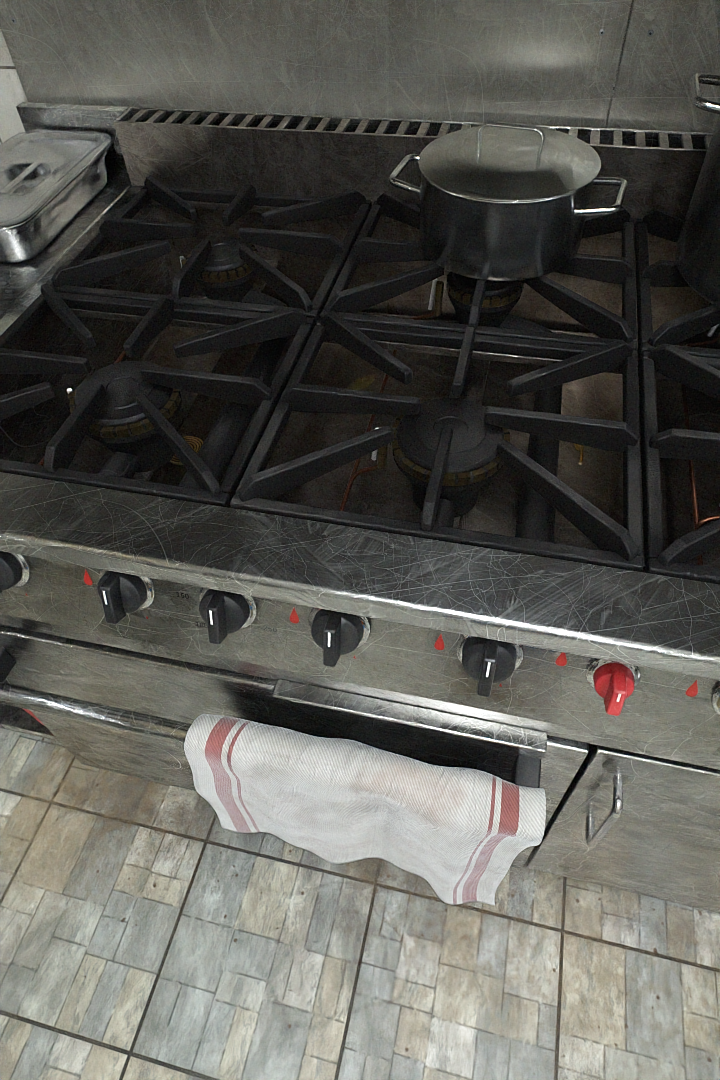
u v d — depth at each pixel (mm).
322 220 1082
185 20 981
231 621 683
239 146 1022
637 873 983
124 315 892
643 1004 1109
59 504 662
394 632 672
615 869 993
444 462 643
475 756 788
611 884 1052
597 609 560
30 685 963
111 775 1388
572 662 640
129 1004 1138
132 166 1085
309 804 836
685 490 920
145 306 874
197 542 624
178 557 614
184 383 753
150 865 1276
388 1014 1115
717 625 546
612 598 566
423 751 813
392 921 1200
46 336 933
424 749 808
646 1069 1057
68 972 1171
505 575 586
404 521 624
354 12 926
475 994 1127
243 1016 1121
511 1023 1100
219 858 1278
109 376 800
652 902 1202
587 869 1023
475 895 942
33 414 932
